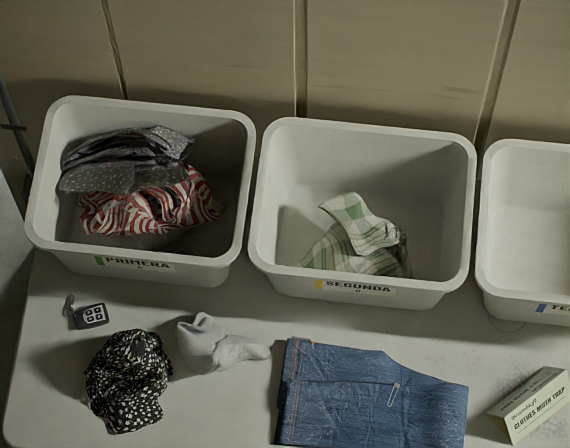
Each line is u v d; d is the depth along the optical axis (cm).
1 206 357.4
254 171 277.9
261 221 253.6
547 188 267.0
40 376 262.9
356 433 255.9
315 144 263.7
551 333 264.4
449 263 259.8
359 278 247.7
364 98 258.5
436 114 260.7
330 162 268.3
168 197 260.6
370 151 263.5
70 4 241.2
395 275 261.0
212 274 259.2
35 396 261.5
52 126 260.1
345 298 263.7
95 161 272.2
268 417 259.3
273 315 266.6
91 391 259.5
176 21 242.3
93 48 253.6
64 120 264.6
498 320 265.5
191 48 249.8
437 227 272.4
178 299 268.2
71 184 263.0
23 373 263.2
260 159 256.6
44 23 247.8
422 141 258.8
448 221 268.0
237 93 262.5
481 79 247.6
